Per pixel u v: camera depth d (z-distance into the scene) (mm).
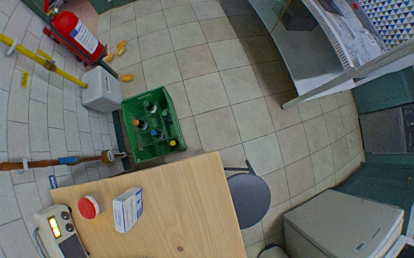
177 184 336
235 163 1078
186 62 1154
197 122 1107
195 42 1173
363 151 1077
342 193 805
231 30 1189
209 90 1130
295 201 1043
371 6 360
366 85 856
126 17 1215
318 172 1065
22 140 262
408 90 359
